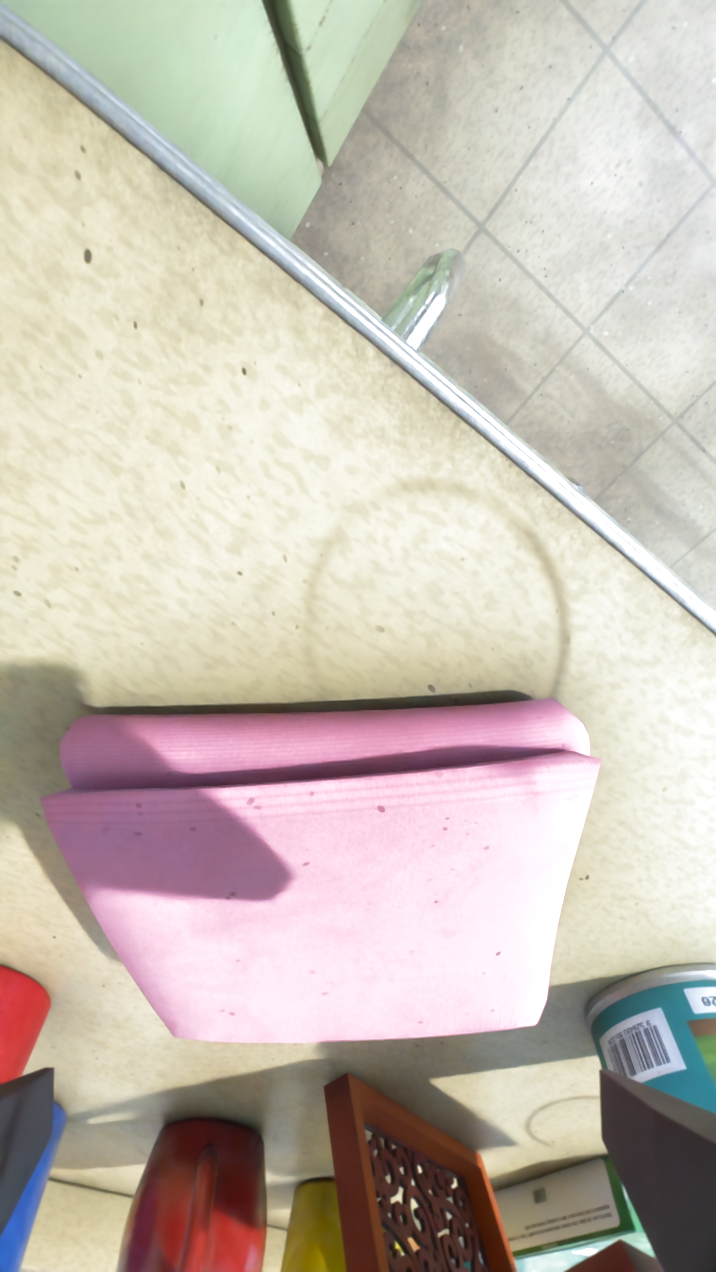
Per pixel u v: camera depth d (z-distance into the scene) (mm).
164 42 195
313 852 125
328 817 119
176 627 132
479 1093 291
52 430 107
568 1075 274
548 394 920
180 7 190
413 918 139
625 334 867
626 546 116
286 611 129
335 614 129
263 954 150
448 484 111
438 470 109
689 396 914
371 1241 226
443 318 864
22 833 179
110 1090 307
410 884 131
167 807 122
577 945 206
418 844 123
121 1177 407
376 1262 220
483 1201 326
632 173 758
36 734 154
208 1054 274
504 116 730
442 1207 301
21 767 161
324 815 119
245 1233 288
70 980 235
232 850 125
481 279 833
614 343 874
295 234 809
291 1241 370
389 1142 296
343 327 96
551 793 115
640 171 756
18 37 76
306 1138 342
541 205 781
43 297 95
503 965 153
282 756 129
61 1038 269
